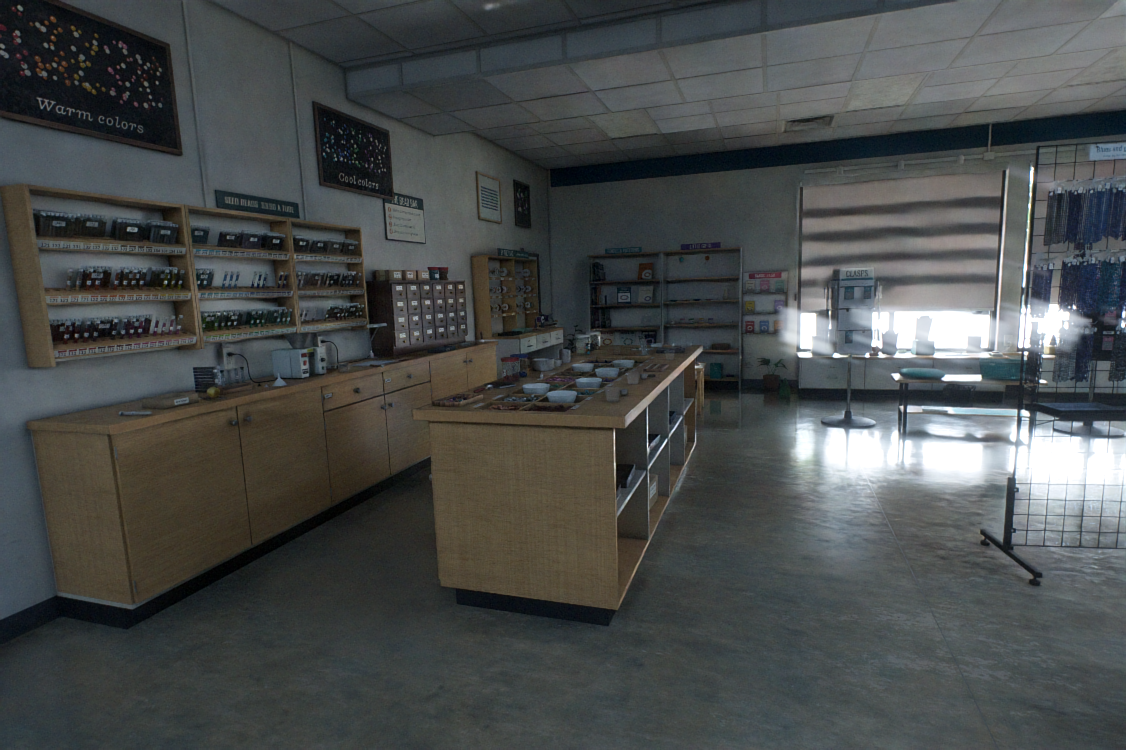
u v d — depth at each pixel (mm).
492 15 3805
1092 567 2913
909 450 4981
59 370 2789
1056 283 7078
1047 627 2435
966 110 6405
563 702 2097
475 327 6682
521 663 2325
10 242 2590
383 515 3941
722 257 8156
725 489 4201
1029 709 1983
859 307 5708
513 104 4937
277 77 3990
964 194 7243
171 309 3289
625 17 3900
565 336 8655
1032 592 2706
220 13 3573
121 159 3042
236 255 3531
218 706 2141
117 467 2555
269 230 3922
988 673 2168
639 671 2251
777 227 7897
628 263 8567
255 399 3210
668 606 2699
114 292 2871
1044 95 5976
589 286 8516
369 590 2945
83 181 2876
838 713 1996
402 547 3432
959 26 3706
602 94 4763
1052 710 1974
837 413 6449
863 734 1900
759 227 7966
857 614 2580
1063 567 2923
